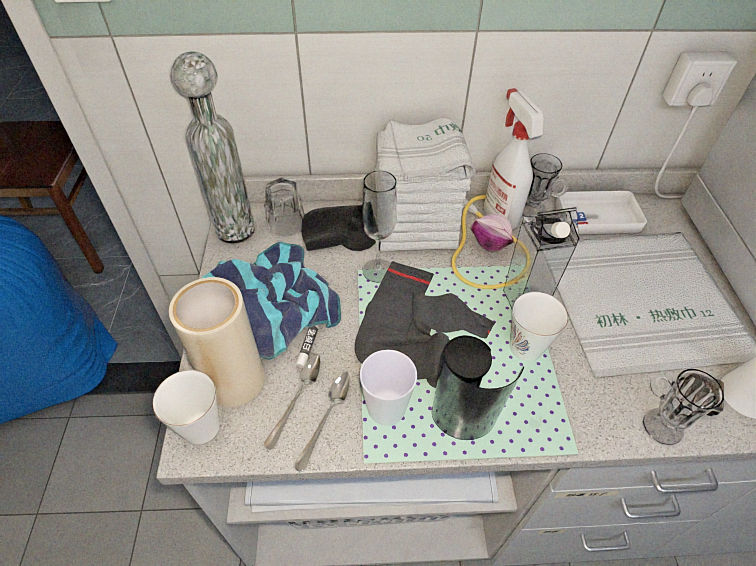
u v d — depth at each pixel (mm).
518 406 831
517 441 795
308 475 774
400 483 1095
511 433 803
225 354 721
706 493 982
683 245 1055
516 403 835
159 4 831
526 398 840
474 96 981
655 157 1107
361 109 991
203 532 1501
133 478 1595
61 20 842
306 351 878
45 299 1530
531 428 808
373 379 806
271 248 1009
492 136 1050
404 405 760
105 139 1015
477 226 1019
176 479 764
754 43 922
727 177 977
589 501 983
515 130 939
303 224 1068
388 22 870
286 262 1018
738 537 1267
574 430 810
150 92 945
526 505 1044
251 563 1310
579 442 798
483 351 700
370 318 930
